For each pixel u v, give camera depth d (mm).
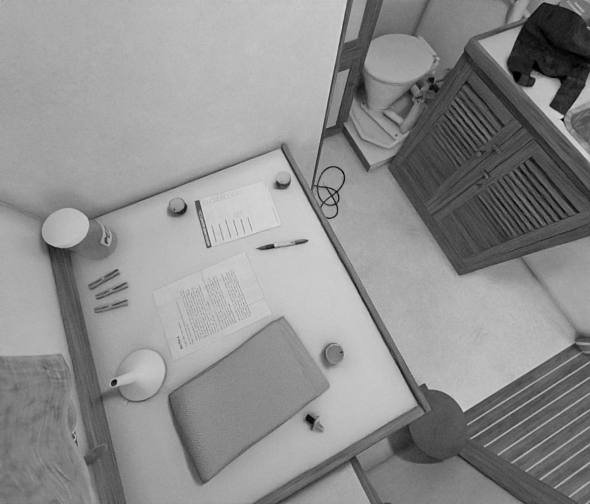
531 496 809
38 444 239
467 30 1422
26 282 535
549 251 1491
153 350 605
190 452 525
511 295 1583
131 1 365
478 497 900
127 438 560
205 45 456
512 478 926
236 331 632
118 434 562
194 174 740
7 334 455
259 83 571
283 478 546
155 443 559
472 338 1501
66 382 281
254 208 730
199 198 736
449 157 1341
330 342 630
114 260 676
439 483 1029
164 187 733
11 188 534
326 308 654
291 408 566
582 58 971
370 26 1240
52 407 261
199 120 588
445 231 1564
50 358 281
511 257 1234
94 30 375
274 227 716
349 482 490
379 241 1665
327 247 703
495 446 1342
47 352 514
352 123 1819
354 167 1828
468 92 1114
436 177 1465
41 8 334
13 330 468
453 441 1054
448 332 1507
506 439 1353
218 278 669
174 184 740
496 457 1041
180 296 652
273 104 641
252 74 545
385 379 608
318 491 507
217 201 734
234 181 756
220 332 629
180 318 637
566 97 935
